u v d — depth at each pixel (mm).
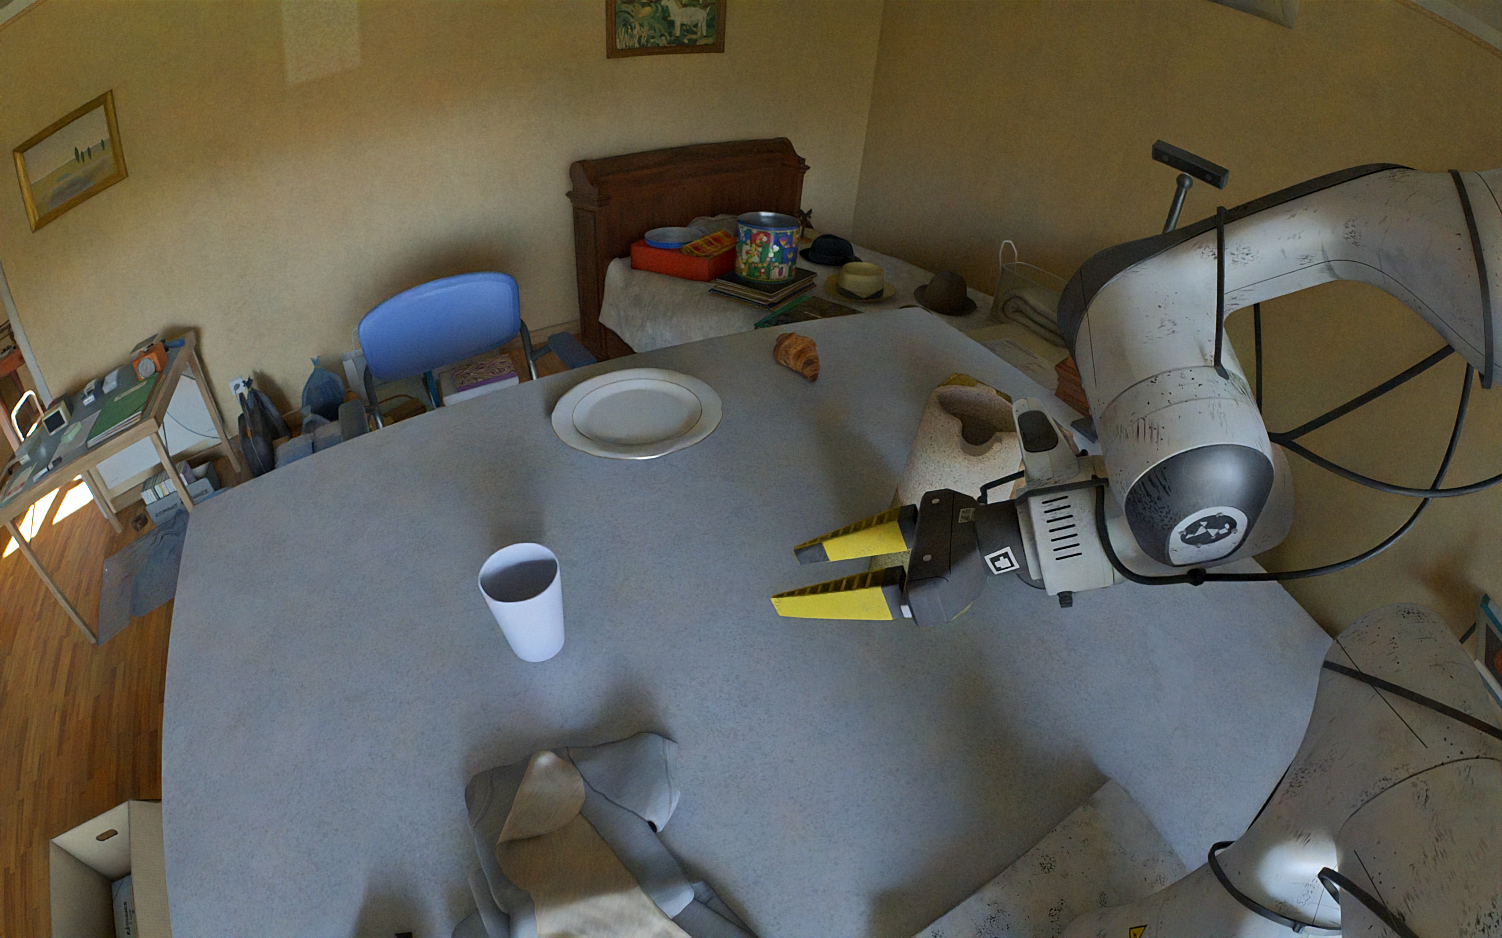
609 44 1947
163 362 1447
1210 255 250
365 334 1298
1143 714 646
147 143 1118
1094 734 625
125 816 942
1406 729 186
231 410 2113
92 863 919
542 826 493
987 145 2358
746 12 2100
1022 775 589
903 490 641
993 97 2183
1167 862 510
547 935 402
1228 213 236
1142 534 302
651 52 2065
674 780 551
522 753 564
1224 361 251
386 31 1438
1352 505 1644
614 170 1973
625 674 634
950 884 514
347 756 536
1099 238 2150
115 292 1402
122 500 1929
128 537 1842
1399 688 195
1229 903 275
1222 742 624
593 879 454
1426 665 192
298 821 482
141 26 745
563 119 2138
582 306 2323
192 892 408
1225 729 637
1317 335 1536
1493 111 509
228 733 526
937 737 613
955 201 2681
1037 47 1856
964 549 396
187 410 1894
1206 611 768
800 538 784
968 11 1989
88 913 828
